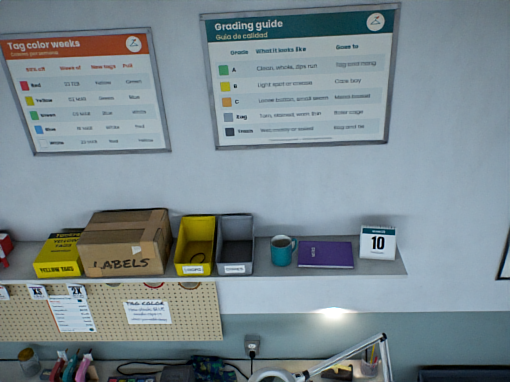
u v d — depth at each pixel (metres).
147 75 1.532
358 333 2.145
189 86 1.552
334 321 2.109
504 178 1.690
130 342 2.238
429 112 1.568
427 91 1.530
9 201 1.828
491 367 2.234
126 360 2.291
